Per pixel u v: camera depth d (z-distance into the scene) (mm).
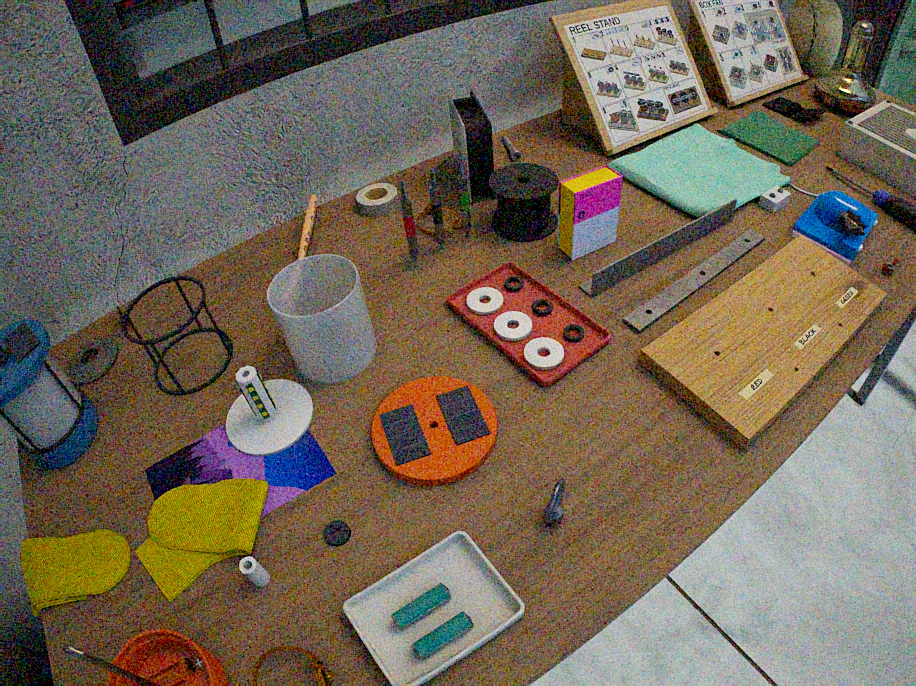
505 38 878
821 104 1018
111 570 463
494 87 931
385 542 482
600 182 652
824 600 1143
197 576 463
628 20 866
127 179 663
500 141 932
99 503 518
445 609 436
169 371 580
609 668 1121
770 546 1263
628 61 871
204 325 686
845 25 2490
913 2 1595
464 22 818
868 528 1245
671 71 914
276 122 750
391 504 507
